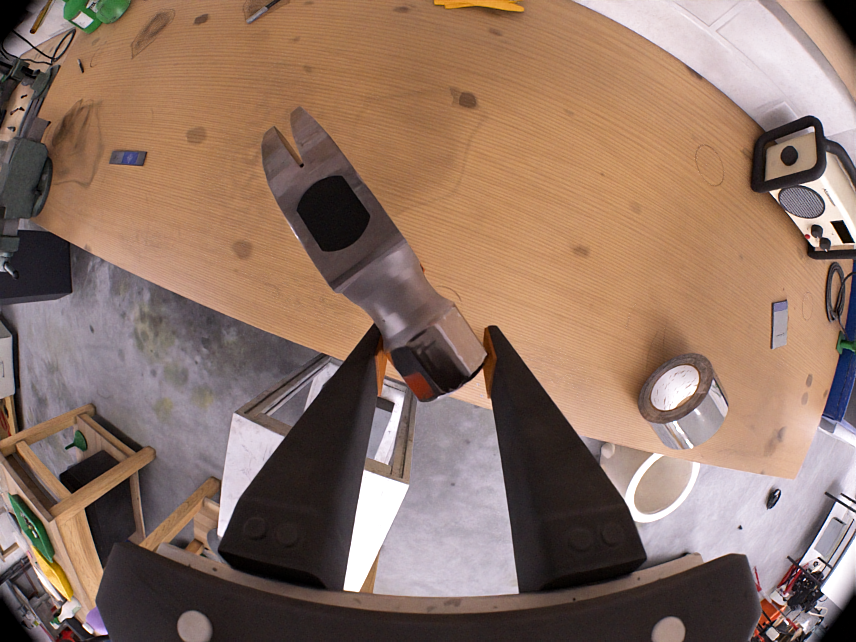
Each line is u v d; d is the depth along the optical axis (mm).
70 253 1298
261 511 52
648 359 431
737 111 382
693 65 372
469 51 386
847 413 396
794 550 1585
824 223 309
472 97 395
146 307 1331
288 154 99
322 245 93
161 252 417
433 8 377
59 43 418
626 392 436
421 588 1485
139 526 1289
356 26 381
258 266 420
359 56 388
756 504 1465
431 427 1379
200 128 397
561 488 58
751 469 457
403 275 101
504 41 383
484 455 1392
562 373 433
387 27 382
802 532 1555
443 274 421
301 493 57
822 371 436
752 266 414
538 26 379
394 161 406
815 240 363
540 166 405
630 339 428
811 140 250
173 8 362
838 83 147
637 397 437
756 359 432
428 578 1475
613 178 405
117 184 404
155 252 417
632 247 415
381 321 105
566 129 398
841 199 242
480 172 407
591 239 414
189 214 412
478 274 420
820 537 1332
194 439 1400
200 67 384
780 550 1561
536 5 373
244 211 412
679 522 1454
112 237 414
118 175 402
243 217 413
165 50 376
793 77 225
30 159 323
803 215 342
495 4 361
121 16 353
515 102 395
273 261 419
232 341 1345
